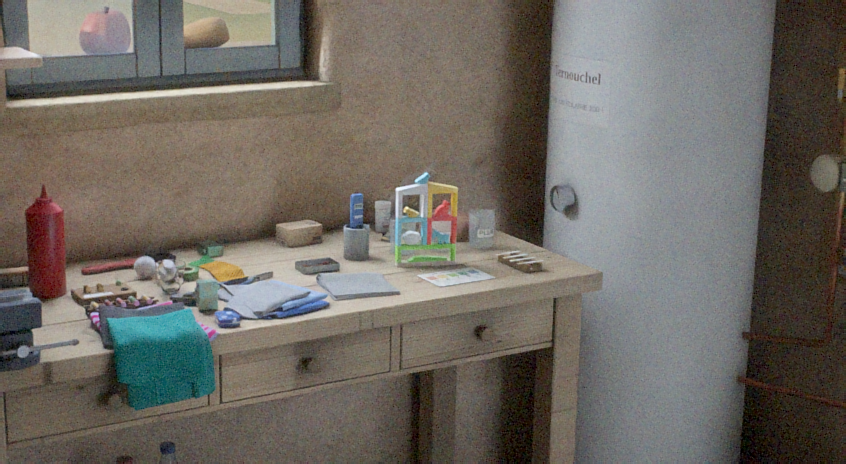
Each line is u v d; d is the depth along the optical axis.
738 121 3.509
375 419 3.884
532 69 3.897
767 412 3.936
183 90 3.420
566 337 3.331
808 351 3.805
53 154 3.254
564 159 3.636
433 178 3.804
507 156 3.932
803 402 3.828
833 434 3.754
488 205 3.921
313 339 2.984
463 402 4.037
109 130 3.311
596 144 3.539
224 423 3.647
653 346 3.598
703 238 3.542
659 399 3.632
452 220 3.318
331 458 3.845
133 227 3.390
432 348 3.148
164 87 3.462
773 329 3.906
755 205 3.650
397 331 3.092
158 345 2.747
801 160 3.745
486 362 4.038
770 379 3.925
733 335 3.673
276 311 2.955
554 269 3.327
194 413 2.881
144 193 3.396
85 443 3.459
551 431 3.374
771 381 3.922
